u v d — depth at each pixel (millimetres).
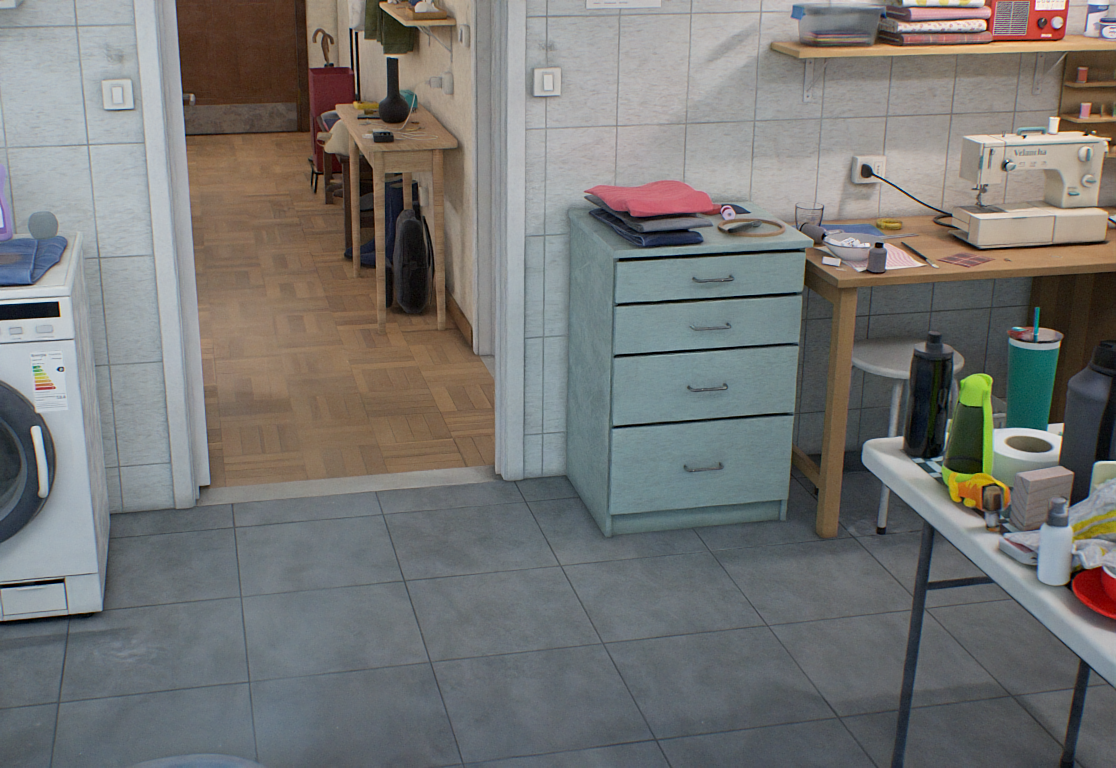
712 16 4085
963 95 4325
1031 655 3468
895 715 3225
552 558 3934
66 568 3548
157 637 3534
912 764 3053
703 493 4052
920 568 2764
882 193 4374
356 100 8388
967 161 4054
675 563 3909
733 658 3451
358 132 5679
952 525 2428
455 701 3273
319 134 6887
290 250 6937
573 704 3263
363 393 5120
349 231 6916
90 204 3895
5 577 3523
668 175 4212
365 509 4222
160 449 4160
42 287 3319
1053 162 4045
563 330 4302
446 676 3371
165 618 3621
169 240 3957
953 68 4291
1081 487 2442
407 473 4466
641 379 3897
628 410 3919
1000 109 4365
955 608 3682
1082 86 4325
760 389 3982
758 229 3958
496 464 4455
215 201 7894
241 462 4542
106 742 3119
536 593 3749
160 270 3979
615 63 4071
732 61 4141
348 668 3404
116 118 3836
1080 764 3057
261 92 9691
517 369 4297
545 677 3369
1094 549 2187
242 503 4259
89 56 3772
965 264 3888
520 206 4135
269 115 9737
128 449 4140
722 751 3095
